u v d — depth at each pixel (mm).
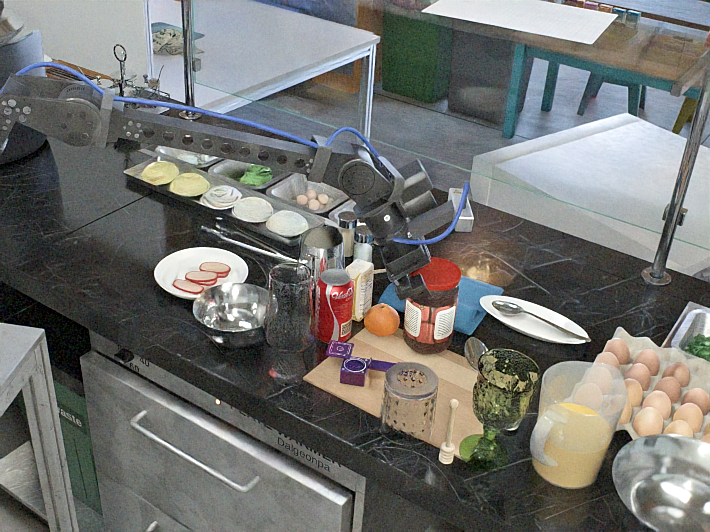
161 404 1507
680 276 1720
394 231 1323
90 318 1525
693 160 1564
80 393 1833
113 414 1617
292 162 1247
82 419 1898
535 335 1496
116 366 1584
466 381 1397
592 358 1475
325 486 1365
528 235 1826
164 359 1446
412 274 1389
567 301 1620
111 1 2406
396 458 1247
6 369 1377
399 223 1325
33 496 2127
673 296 1657
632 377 1366
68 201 1838
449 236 1803
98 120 1142
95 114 1137
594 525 1159
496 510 1173
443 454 1238
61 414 1948
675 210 1618
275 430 1404
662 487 1202
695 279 1713
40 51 1950
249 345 1452
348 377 1366
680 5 7159
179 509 1625
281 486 1404
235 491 1488
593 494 1207
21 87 1146
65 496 1650
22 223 1749
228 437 1445
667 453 1199
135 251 1683
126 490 1715
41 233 1720
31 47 1898
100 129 1149
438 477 1219
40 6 2601
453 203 1329
